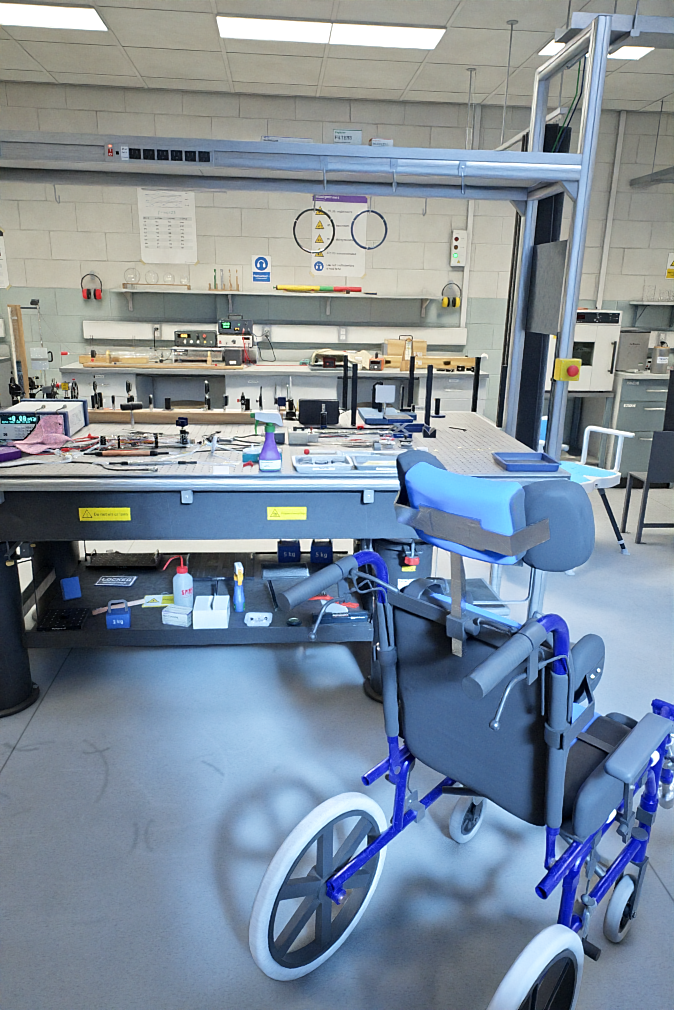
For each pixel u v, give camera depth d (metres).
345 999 1.488
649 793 1.611
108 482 2.062
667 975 1.560
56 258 5.302
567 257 2.364
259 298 5.508
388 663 1.400
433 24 3.726
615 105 5.202
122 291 5.408
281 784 2.128
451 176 2.241
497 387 5.875
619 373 5.307
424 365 5.309
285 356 5.630
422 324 5.672
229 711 2.491
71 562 3.094
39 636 2.446
